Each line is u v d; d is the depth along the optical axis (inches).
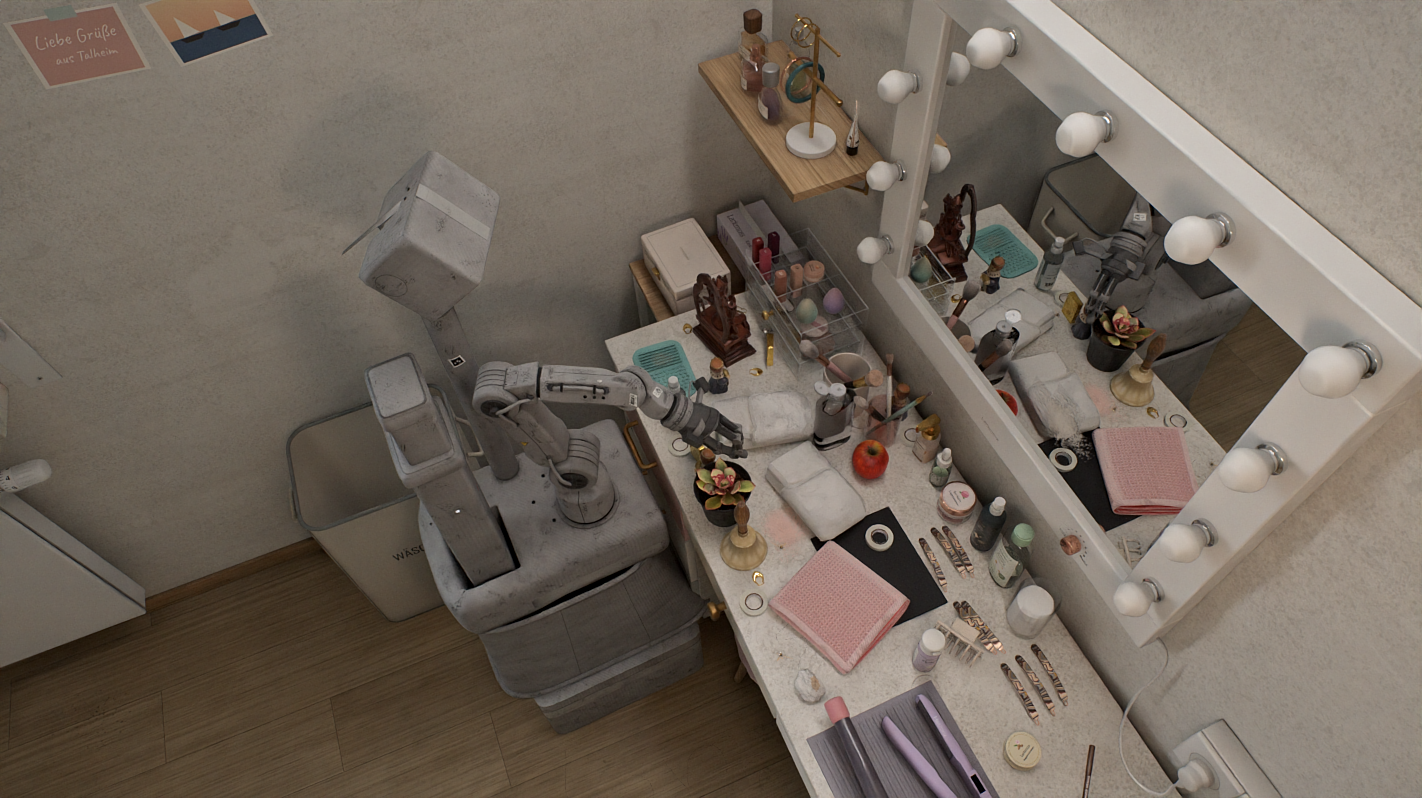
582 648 74.55
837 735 53.13
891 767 51.88
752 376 68.85
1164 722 51.00
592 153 70.99
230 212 62.36
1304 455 32.70
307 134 60.27
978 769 51.63
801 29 53.97
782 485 61.67
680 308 74.35
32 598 77.86
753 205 79.31
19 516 71.36
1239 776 43.93
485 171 68.28
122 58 52.06
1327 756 39.49
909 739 52.79
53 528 75.50
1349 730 37.70
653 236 76.39
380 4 55.66
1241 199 31.45
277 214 63.96
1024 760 51.04
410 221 45.13
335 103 59.40
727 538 60.23
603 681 77.31
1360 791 38.33
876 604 56.55
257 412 77.77
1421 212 27.34
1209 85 33.01
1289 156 30.94
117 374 68.88
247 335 71.05
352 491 89.36
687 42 66.61
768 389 68.07
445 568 65.28
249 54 54.80
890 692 54.54
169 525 84.21
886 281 61.38
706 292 74.21
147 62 52.77
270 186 62.09
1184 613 44.80
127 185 57.96
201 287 66.02
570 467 60.58
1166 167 34.11
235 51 54.33
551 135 68.17
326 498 85.27
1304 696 39.55
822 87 55.31
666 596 76.06
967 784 50.88
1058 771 51.43
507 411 55.32
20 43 49.41
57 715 86.59
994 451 59.07
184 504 82.86
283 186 62.49
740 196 81.16
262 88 56.70
